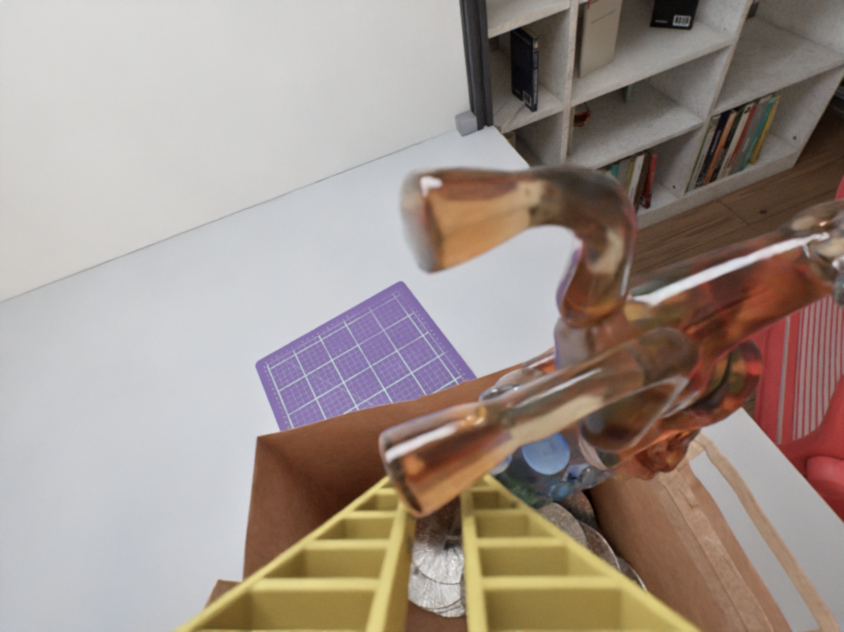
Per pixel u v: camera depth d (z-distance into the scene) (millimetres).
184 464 716
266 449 369
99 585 633
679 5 1293
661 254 1691
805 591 214
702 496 287
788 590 493
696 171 1655
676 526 335
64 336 936
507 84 1338
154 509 682
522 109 1252
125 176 929
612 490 461
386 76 953
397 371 739
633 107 1567
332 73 914
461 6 889
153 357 857
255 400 760
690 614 364
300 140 993
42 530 697
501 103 1261
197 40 801
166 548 645
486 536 80
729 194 1795
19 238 950
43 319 979
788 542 517
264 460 361
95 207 955
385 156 1087
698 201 1770
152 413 784
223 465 703
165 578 622
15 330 975
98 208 958
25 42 729
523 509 81
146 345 878
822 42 1527
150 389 815
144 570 633
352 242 937
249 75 868
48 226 952
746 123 1556
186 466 714
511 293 788
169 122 882
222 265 971
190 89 853
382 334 786
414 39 918
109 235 1009
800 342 925
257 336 839
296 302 870
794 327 946
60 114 815
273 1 796
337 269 900
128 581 629
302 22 833
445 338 758
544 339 725
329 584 62
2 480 762
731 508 546
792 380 883
